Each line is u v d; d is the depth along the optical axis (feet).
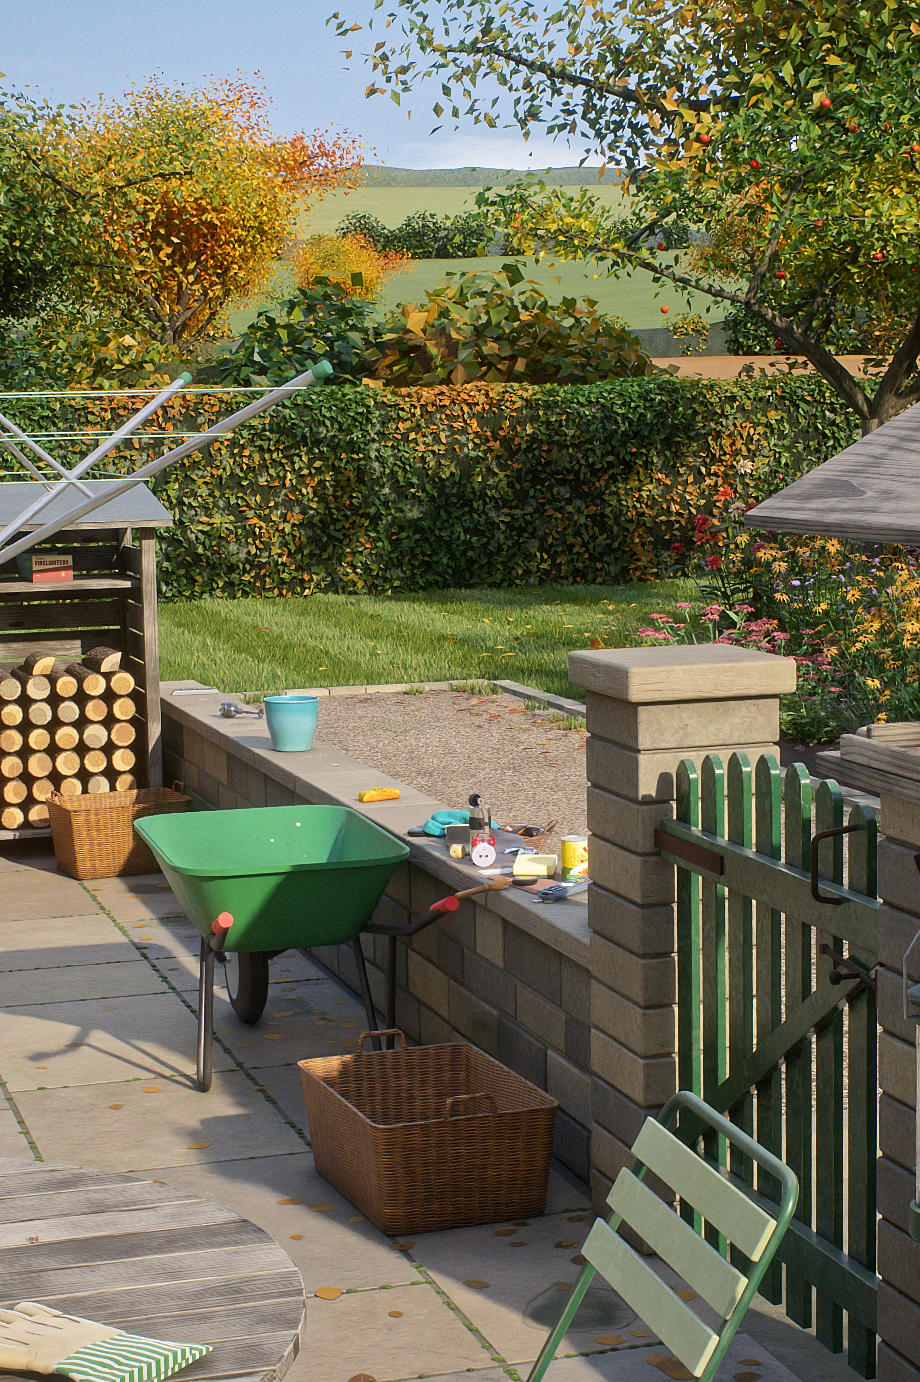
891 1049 12.590
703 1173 9.556
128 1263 9.265
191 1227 9.689
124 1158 18.471
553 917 17.871
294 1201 17.390
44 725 31.748
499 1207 16.835
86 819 29.218
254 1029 22.218
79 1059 21.300
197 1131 19.127
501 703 42.986
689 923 15.629
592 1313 15.152
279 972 24.423
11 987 23.994
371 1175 16.687
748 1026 14.910
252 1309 8.770
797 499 7.191
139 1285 9.030
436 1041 21.002
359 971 20.923
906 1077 12.448
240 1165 18.246
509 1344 14.680
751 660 15.852
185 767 31.013
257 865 22.135
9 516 30.214
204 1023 19.939
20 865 30.418
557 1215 16.992
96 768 31.032
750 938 14.853
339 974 24.031
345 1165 17.271
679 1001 15.858
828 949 13.420
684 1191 9.632
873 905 12.970
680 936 15.784
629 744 15.896
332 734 39.407
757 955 14.648
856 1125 13.499
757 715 15.972
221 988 23.832
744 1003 14.887
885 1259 12.771
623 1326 14.929
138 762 32.034
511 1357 14.478
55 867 30.244
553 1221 16.870
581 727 39.338
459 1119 16.578
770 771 14.341
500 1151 16.750
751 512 7.325
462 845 20.266
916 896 12.239
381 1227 16.663
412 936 21.558
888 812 12.507
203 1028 20.502
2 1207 9.940
